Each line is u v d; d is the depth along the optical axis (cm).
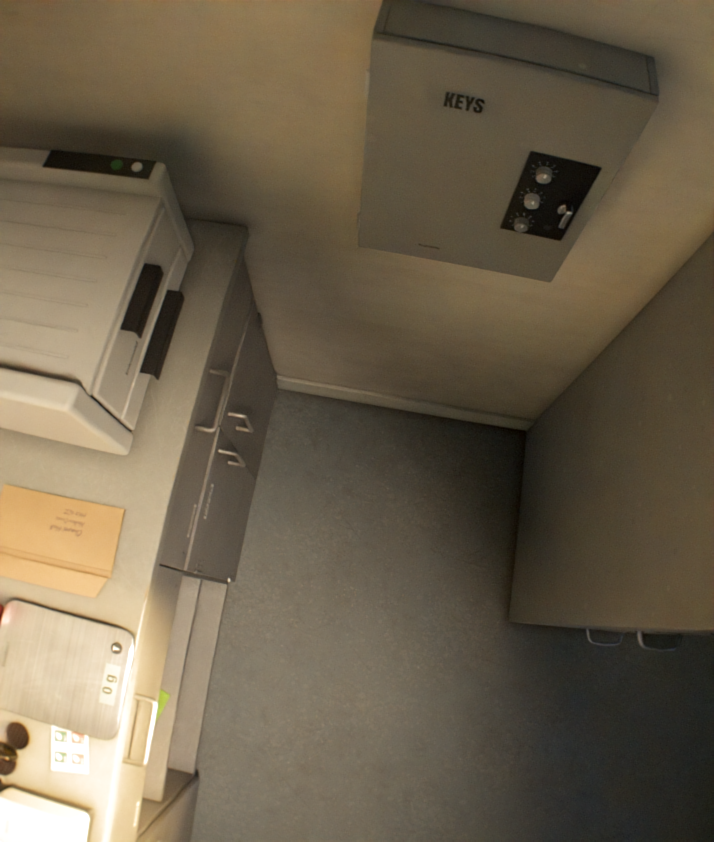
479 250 94.9
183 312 101.7
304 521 178.0
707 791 158.7
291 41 71.3
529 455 187.8
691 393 93.2
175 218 92.8
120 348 81.3
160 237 88.3
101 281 79.9
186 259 103.1
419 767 155.0
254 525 175.6
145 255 84.2
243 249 109.5
